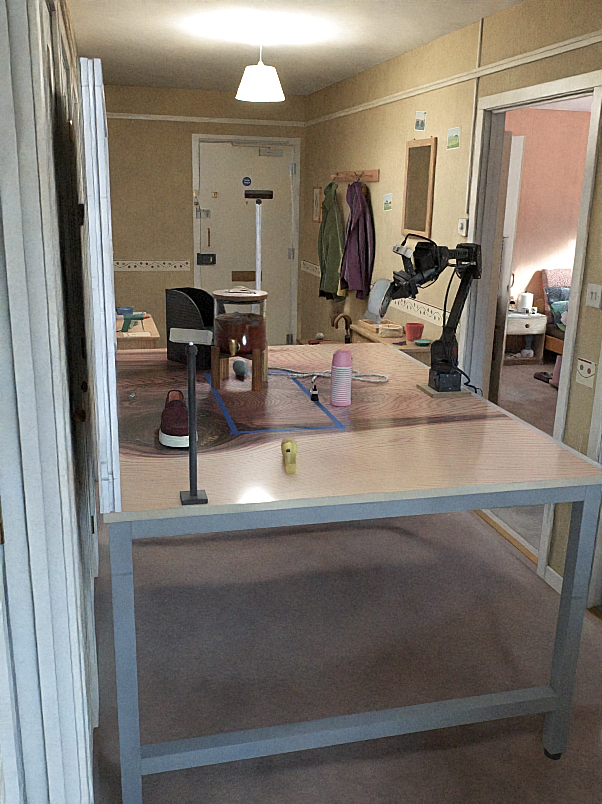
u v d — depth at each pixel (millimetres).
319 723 2009
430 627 2869
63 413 1280
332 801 2039
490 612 2981
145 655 2656
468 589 3152
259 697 2450
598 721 2375
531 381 6725
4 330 1207
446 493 1864
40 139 1153
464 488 1872
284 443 2034
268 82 3868
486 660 2673
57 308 1253
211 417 2384
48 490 1295
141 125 6268
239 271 6792
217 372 2701
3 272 1184
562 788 2102
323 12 3501
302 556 3403
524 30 3213
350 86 5417
